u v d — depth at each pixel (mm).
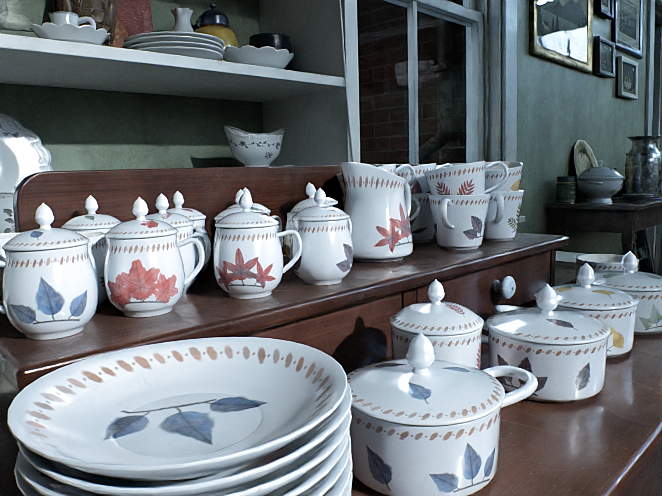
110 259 407
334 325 507
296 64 1232
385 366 372
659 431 399
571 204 2362
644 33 3328
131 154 1117
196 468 176
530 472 349
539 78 2354
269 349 296
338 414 224
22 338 366
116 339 360
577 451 373
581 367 441
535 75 2326
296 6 1211
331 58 1150
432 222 795
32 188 495
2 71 836
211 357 299
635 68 3169
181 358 297
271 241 466
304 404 244
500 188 767
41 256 349
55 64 806
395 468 316
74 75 899
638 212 2300
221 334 401
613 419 418
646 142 2552
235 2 1261
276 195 696
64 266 356
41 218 364
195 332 386
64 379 255
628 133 3224
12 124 938
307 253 504
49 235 356
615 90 3022
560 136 2545
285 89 1140
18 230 491
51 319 352
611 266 741
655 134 4169
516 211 781
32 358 324
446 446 309
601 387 459
